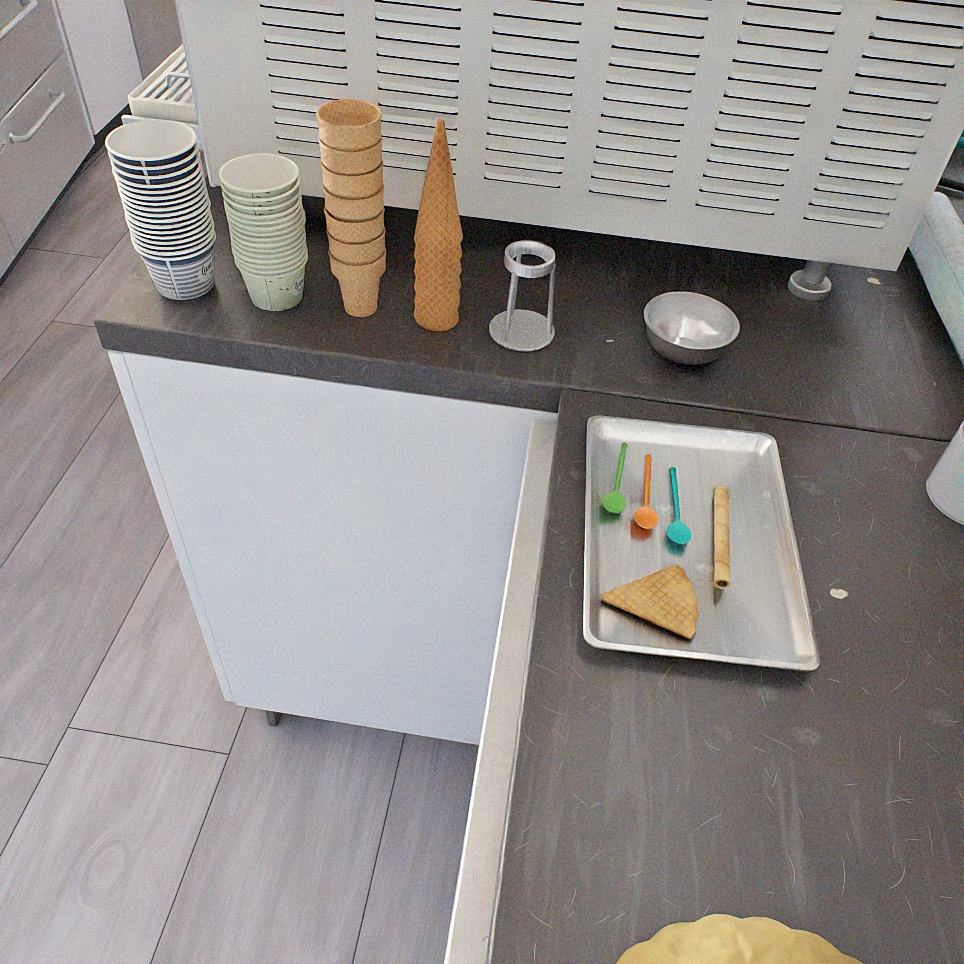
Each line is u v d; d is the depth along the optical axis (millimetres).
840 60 792
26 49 2393
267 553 1152
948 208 1043
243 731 1566
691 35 792
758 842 562
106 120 2943
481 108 873
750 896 538
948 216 1028
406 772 1530
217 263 982
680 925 521
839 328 965
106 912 1346
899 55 781
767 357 921
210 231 897
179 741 1545
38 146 2483
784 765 600
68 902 1352
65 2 2626
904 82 798
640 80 829
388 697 1393
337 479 1023
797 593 689
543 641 658
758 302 992
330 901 1376
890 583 717
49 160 2552
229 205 845
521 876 538
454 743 1574
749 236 931
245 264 882
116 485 1956
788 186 885
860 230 908
